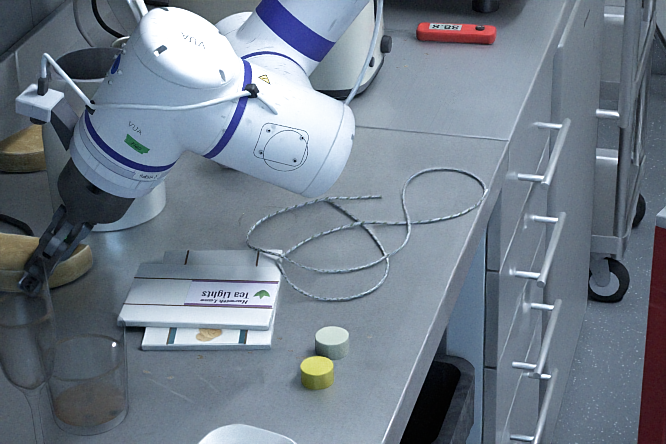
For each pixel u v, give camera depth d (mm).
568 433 2819
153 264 1597
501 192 1916
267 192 1758
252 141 1431
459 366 2001
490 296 1993
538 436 2236
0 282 1576
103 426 1378
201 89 1386
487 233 1950
